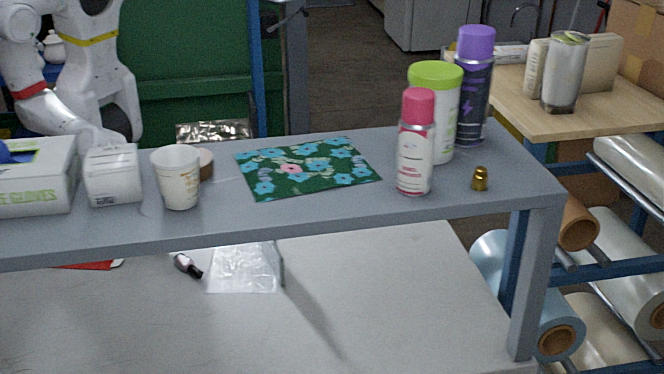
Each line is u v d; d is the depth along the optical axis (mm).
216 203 942
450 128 1015
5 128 2759
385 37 5619
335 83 4695
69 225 894
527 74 1276
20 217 912
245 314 1261
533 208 971
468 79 1030
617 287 1628
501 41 4903
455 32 5179
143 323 1239
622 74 1379
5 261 834
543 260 1032
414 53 5236
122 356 1165
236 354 1169
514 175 1011
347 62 5077
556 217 990
